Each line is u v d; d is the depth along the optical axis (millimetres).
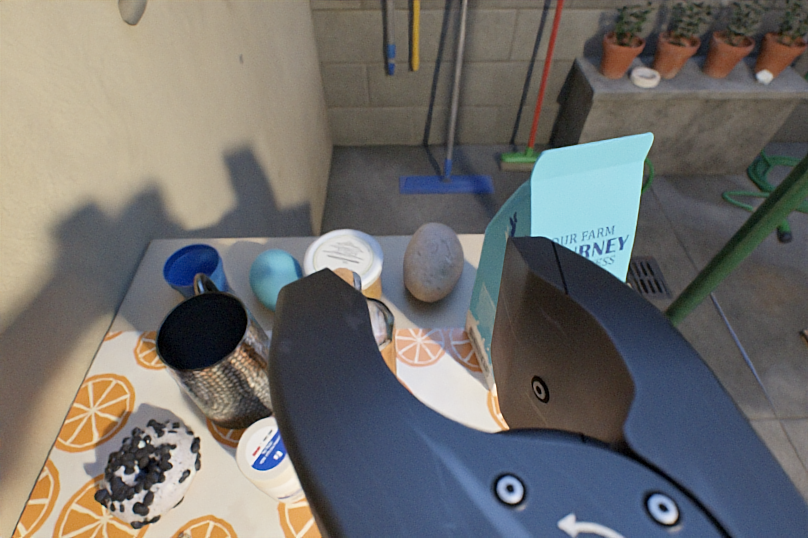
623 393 85
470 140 2110
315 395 81
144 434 370
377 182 1948
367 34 1699
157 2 587
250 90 952
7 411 352
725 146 1845
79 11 441
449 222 1789
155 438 367
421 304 491
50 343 398
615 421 87
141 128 547
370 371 85
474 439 72
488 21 1667
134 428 375
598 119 1730
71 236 427
